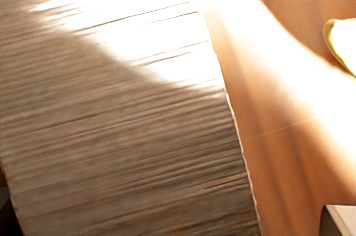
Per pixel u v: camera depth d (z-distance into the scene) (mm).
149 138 131
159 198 133
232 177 134
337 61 206
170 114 131
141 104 131
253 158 206
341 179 209
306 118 207
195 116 131
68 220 131
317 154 208
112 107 130
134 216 133
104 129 130
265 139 206
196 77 132
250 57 203
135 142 131
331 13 205
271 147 206
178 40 133
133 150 131
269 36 203
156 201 133
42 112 129
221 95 132
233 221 137
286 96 205
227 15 202
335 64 206
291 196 208
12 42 133
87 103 130
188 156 132
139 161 131
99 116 130
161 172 132
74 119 130
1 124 129
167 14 134
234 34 202
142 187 132
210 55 132
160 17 134
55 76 131
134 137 130
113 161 130
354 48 193
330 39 190
